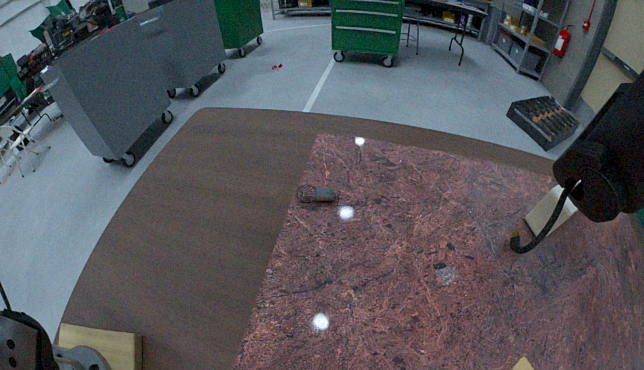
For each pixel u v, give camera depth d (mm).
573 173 112
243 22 2307
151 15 1273
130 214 280
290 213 273
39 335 80
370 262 232
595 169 82
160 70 1712
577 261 197
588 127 98
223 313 203
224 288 220
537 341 152
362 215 268
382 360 171
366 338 185
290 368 170
